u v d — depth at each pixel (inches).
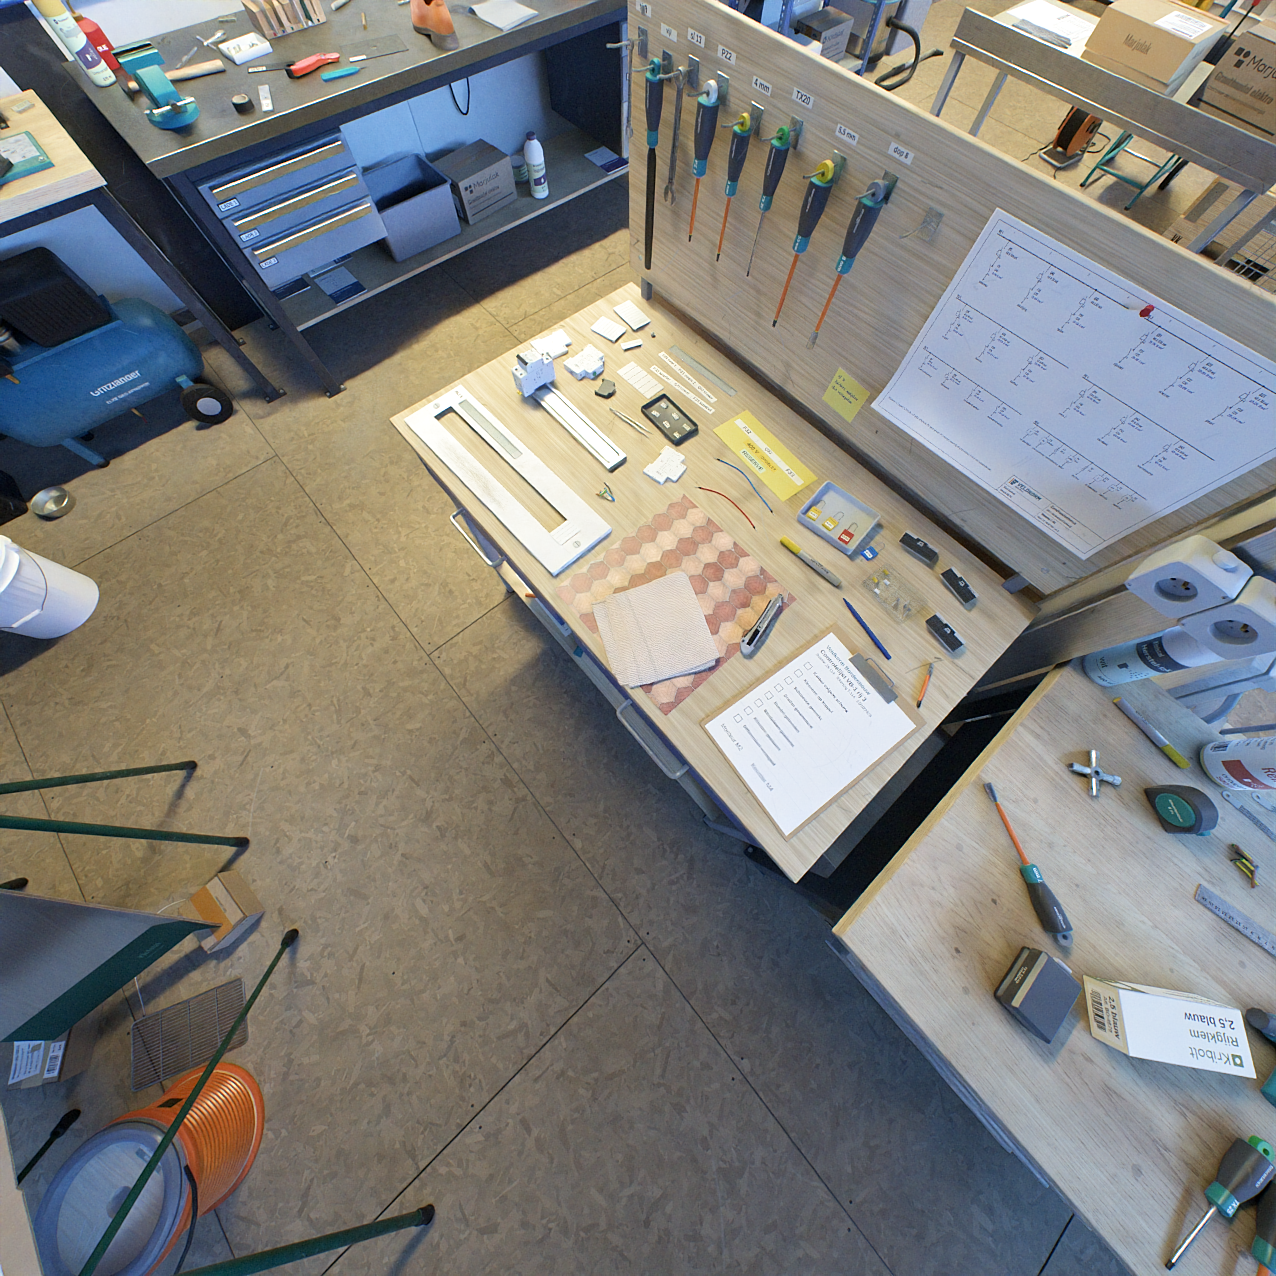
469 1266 46.25
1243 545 22.50
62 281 61.99
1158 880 29.23
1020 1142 24.71
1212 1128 25.04
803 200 27.05
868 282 28.65
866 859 40.25
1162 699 33.37
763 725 31.21
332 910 56.70
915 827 38.41
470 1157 49.09
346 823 60.13
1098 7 147.52
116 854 58.34
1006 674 38.87
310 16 61.84
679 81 28.75
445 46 61.61
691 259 37.78
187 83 57.78
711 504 37.49
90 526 74.62
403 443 81.70
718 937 56.54
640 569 35.23
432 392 85.94
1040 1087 25.50
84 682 65.83
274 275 67.24
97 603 70.04
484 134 94.37
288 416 83.28
